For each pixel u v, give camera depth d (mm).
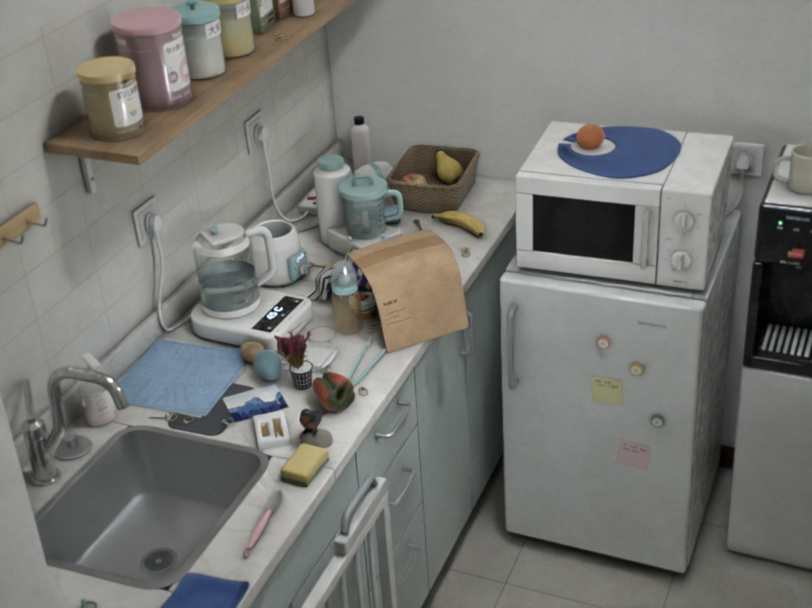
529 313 2994
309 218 3303
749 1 2962
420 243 2783
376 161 3584
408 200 3283
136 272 2743
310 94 3394
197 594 2128
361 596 2486
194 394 2630
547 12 3160
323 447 2454
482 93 3343
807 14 2929
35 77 2344
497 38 3247
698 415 3026
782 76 3021
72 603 2140
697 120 3154
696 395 2939
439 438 3034
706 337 2942
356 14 3369
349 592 2629
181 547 2461
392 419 2709
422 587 3086
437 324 2766
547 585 3286
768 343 3062
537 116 3316
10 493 1463
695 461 3101
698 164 2855
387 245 2787
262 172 3207
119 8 2549
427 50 3341
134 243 2719
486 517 3522
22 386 2445
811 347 3038
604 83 3197
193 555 2216
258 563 2190
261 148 3183
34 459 2384
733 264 3208
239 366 2708
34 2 2314
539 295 2956
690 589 3252
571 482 3214
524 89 3290
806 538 3231
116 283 2680
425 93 3409
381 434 2621
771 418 3086
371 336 2791
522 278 2972
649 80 3148
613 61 3159
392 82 3432
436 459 3037
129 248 2704
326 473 2388
